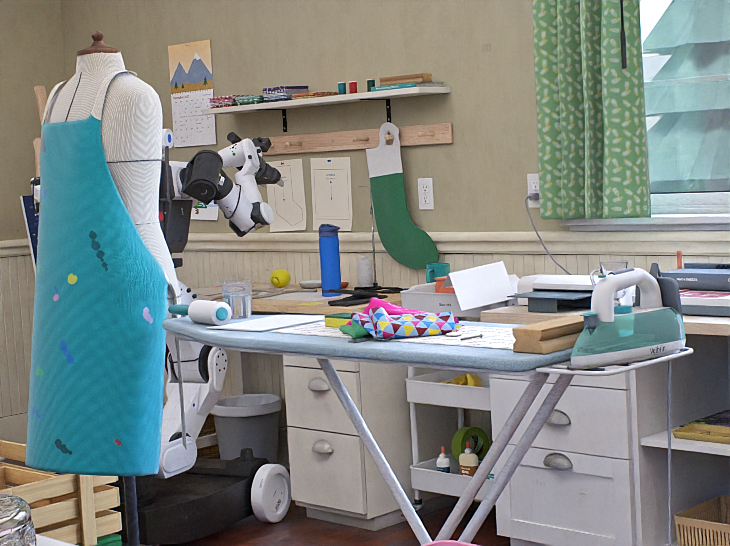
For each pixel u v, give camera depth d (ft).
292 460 15.201
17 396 20.244
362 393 14.434
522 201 14.888
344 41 16.548
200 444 17.634
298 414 15.056
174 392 15.317
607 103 13.448
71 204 10.346
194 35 18.527
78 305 10.294
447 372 15.033
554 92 14.051
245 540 14.585
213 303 9.680
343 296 15.584
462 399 13.962
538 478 12.852
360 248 16.634
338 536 14.535
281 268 17.749
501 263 13.683
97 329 10.273
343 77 16.620
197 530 14.261
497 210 15.144
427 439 15.196
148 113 10.386
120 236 10.303
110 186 10.315
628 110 13.527
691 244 13.425
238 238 18.154
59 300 10.367
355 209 16.696
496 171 15.100
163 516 13.965
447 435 15.443
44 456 10.373
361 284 16.172
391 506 14.788
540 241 14.692
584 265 14.395
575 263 14.474
